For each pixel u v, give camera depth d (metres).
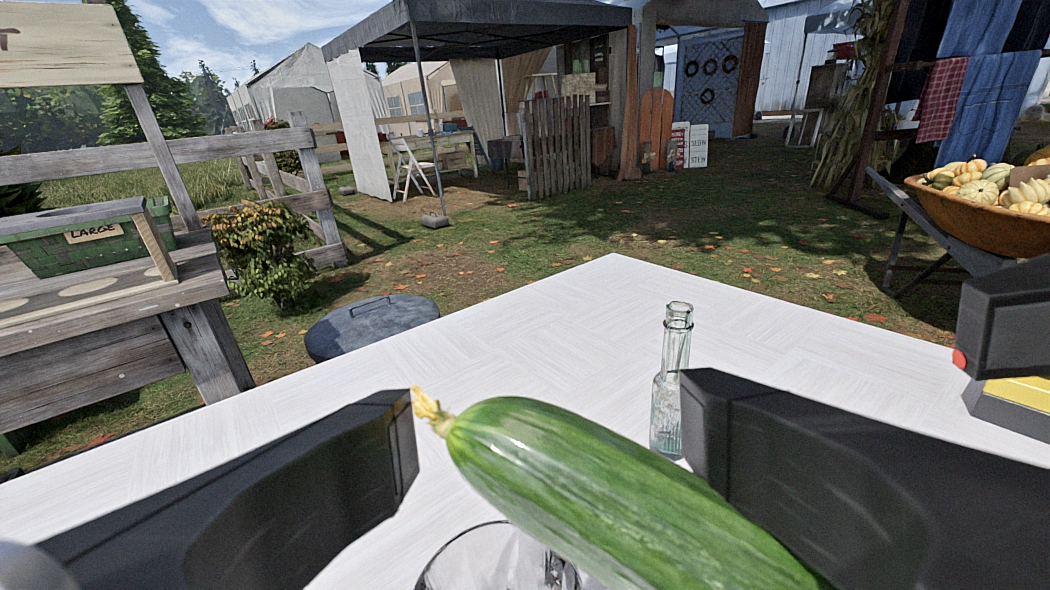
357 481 0.092
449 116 10.300
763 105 13.875
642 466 0.093
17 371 0.743
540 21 4.503
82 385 0.802
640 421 0.466
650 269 0.861
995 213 1.415
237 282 2.950
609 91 5.669
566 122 5.456
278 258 2.729
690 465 0.109
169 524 0.061
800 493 0.075
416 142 6.324
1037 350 0.101
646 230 3.611
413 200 5.776
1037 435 0.396
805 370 0.522
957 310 2.012
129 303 0.782
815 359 0.541
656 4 5.971
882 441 0.066
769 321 0.635
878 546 0.060
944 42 3.003
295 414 0.531
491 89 7.585
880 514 0.059
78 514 0.416
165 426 0.531
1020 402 0.398
